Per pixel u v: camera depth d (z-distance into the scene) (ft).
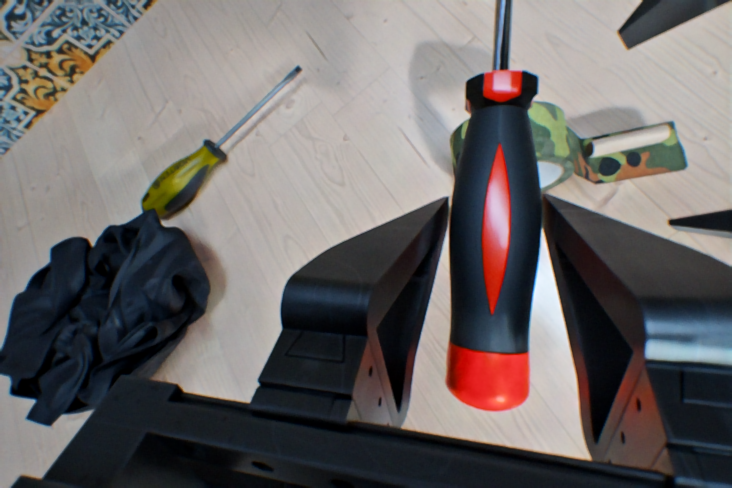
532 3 1.089
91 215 1.562
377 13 1.270
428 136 1.117
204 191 1.375
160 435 0.238
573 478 0.178
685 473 0.170
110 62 1.728
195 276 1.085
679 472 0.171
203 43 1.538
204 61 1.514
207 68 1.500
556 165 0.813
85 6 1.585
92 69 1.766
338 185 1.188
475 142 0.417
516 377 0.394
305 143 1.264
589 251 0.283
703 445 0.174
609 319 0.328
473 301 0.404
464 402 0.412
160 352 0.989
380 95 1.202
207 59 1.510
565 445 0.852
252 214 1.281
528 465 0.194
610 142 0.876
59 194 1.663
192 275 1.114
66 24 1.600
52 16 1.555
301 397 0.234
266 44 1.416
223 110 1.424
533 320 0.925
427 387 0.978
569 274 0.361
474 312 0.403
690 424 0.181
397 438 0.216
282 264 1.201
